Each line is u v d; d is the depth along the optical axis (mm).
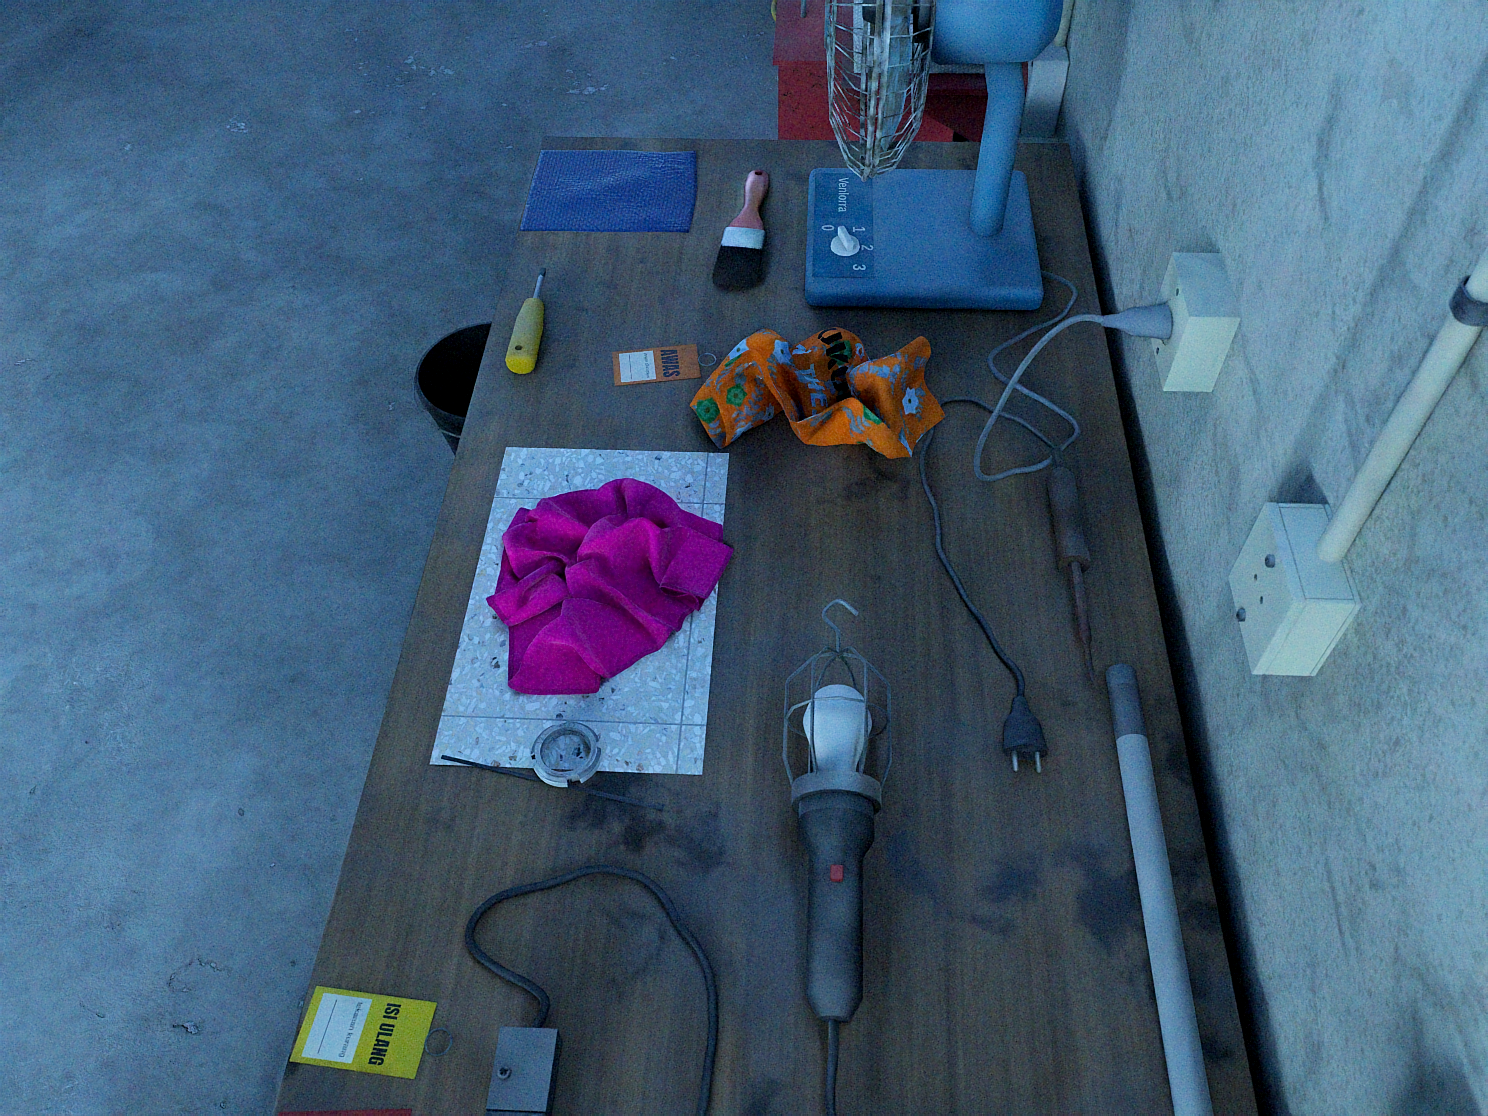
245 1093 1675
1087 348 1333
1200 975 906
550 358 1340
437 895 956
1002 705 1053
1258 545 819
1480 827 620
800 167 1555
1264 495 922
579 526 1149
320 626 2164
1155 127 1251
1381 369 741
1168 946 895
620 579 1128
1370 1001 732
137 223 2911
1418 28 711
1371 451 712
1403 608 705
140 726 2043
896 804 997
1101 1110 849
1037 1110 850
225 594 2212
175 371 2586
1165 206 1206
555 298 1404
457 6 3529
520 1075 846
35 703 2075
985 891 949
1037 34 1176
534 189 1535
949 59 1208
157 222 2912
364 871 970
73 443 2458
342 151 3083
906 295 1352
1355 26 794
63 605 2204
